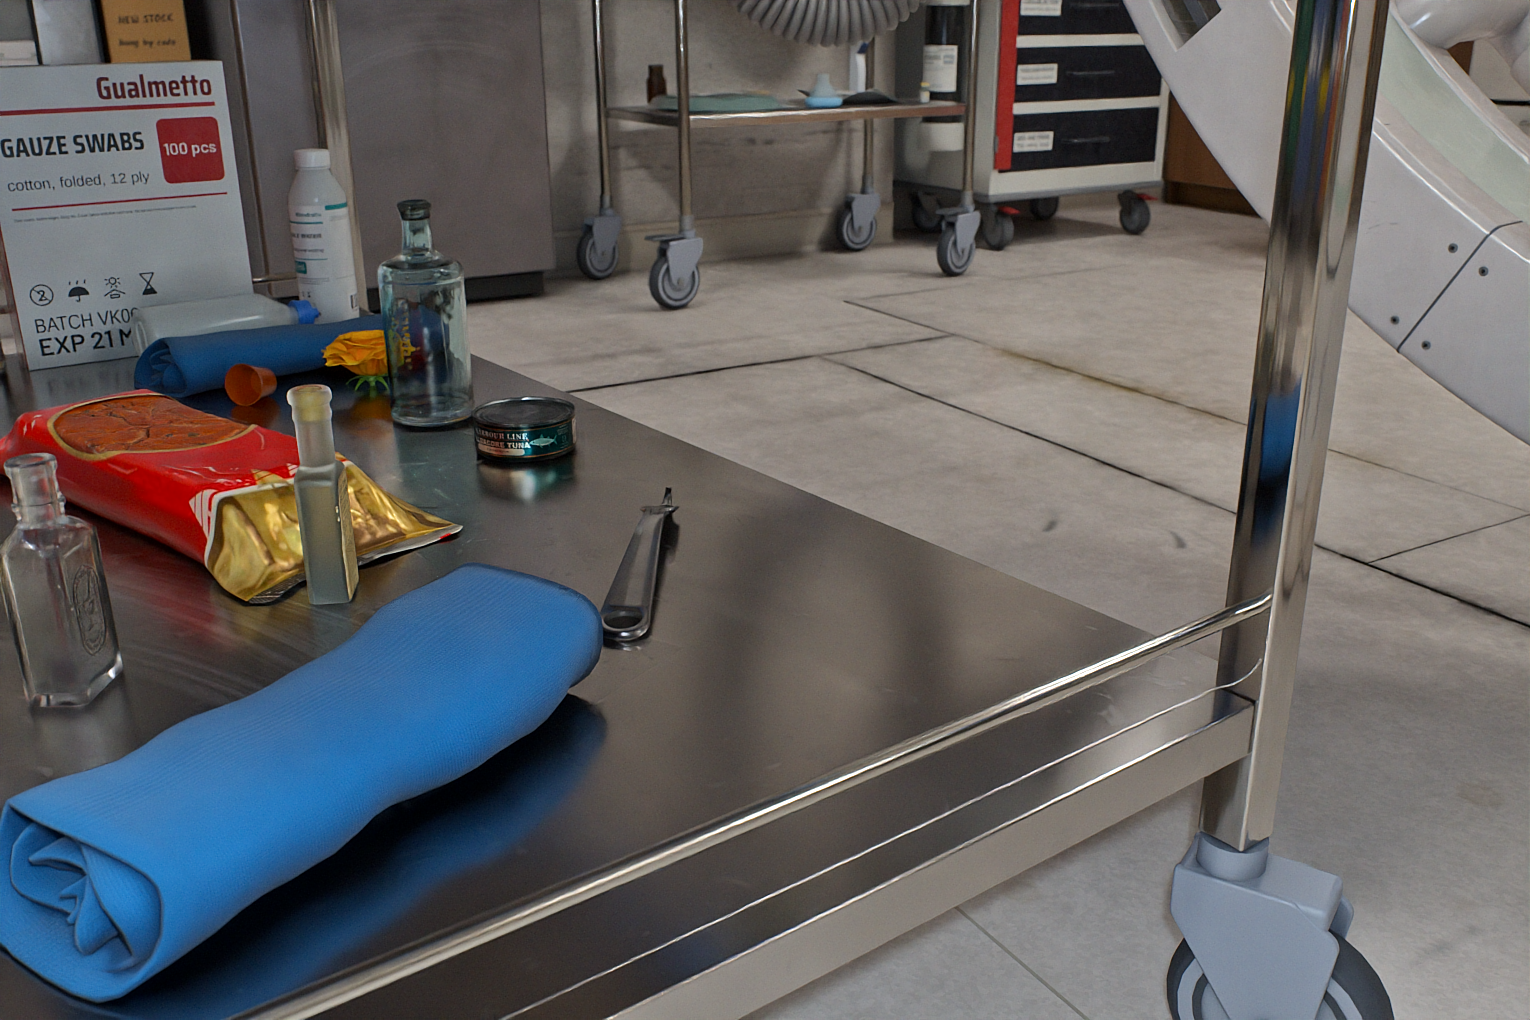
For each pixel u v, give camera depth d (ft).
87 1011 1.636
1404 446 6.548
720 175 11.410
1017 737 2.240
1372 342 8.600
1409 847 3.413
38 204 4.518
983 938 3.095
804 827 1.998
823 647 2.564
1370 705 4.113
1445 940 3.070
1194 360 8.190
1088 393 7.500
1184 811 3.578
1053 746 2.211
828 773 1.795
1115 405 7.268
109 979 1.671
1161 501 5.839
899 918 1.906
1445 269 3.852
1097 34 12.939
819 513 3.251
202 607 2.761
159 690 2.421
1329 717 4.046
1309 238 2.078
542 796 2.083
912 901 1.913
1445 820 3.525
